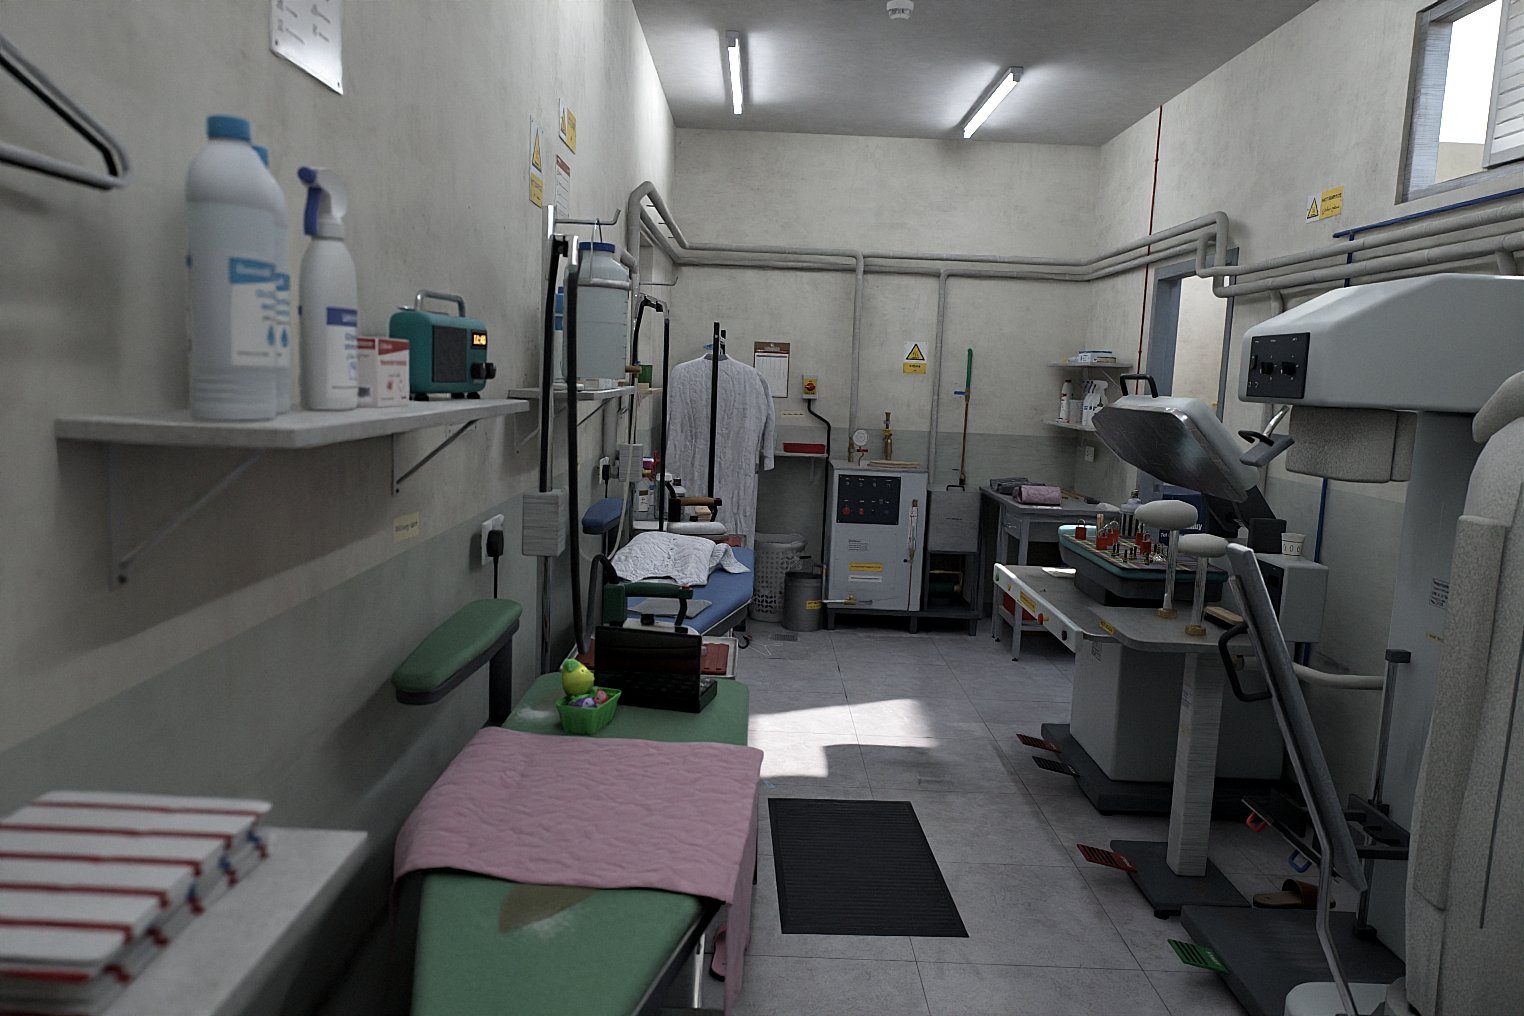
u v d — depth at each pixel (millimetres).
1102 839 3668
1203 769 3235
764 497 6957
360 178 1552
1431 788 2003
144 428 900
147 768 1062
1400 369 2363
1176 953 2762
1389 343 2355
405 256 1759
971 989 2729
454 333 1642
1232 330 4699
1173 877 3270
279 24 1272
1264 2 4109
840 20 4523
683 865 1305
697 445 5892
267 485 1297
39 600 890
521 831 1396
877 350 6836
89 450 949
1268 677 1948
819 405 6881
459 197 2053
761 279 6779
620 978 1074
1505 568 1888
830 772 4182
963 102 5767
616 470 4023
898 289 6788
